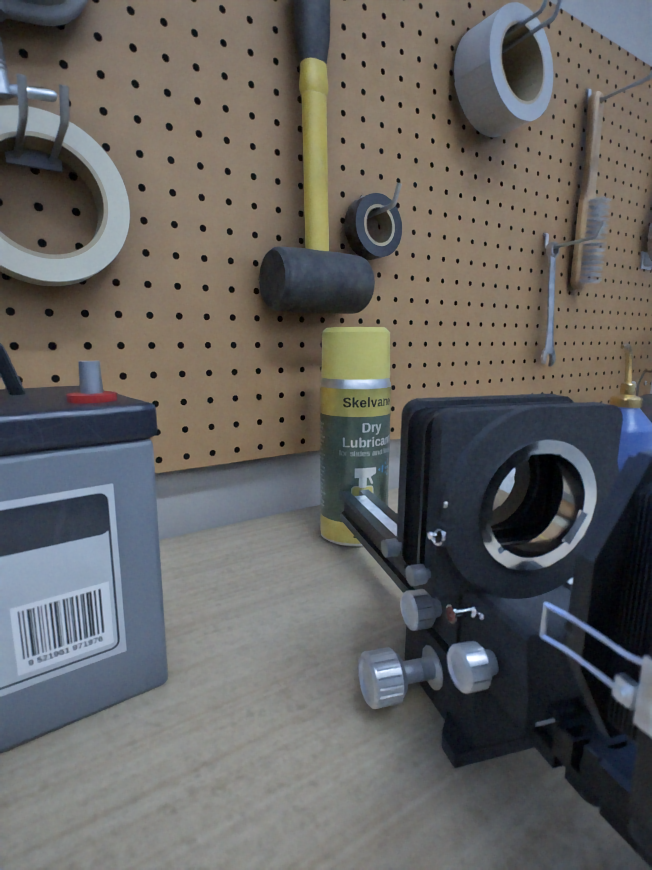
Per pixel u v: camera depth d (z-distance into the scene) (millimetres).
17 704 233
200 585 394
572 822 200
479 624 221
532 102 571
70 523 235
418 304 601
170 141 418
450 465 206
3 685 227
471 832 196
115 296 412
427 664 257
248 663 298
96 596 247
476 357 674
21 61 355
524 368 737
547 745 200
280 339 504
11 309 374
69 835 195
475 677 201
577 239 738
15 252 338
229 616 349
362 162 526
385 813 204
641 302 901
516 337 715
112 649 256
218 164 443
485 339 678
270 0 447
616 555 132
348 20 492
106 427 237
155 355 437
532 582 224
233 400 485
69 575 238
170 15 404
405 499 234
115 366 420
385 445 461
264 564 430
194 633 329
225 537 490
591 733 187
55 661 240
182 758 230
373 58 515
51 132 342
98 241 365
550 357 733
